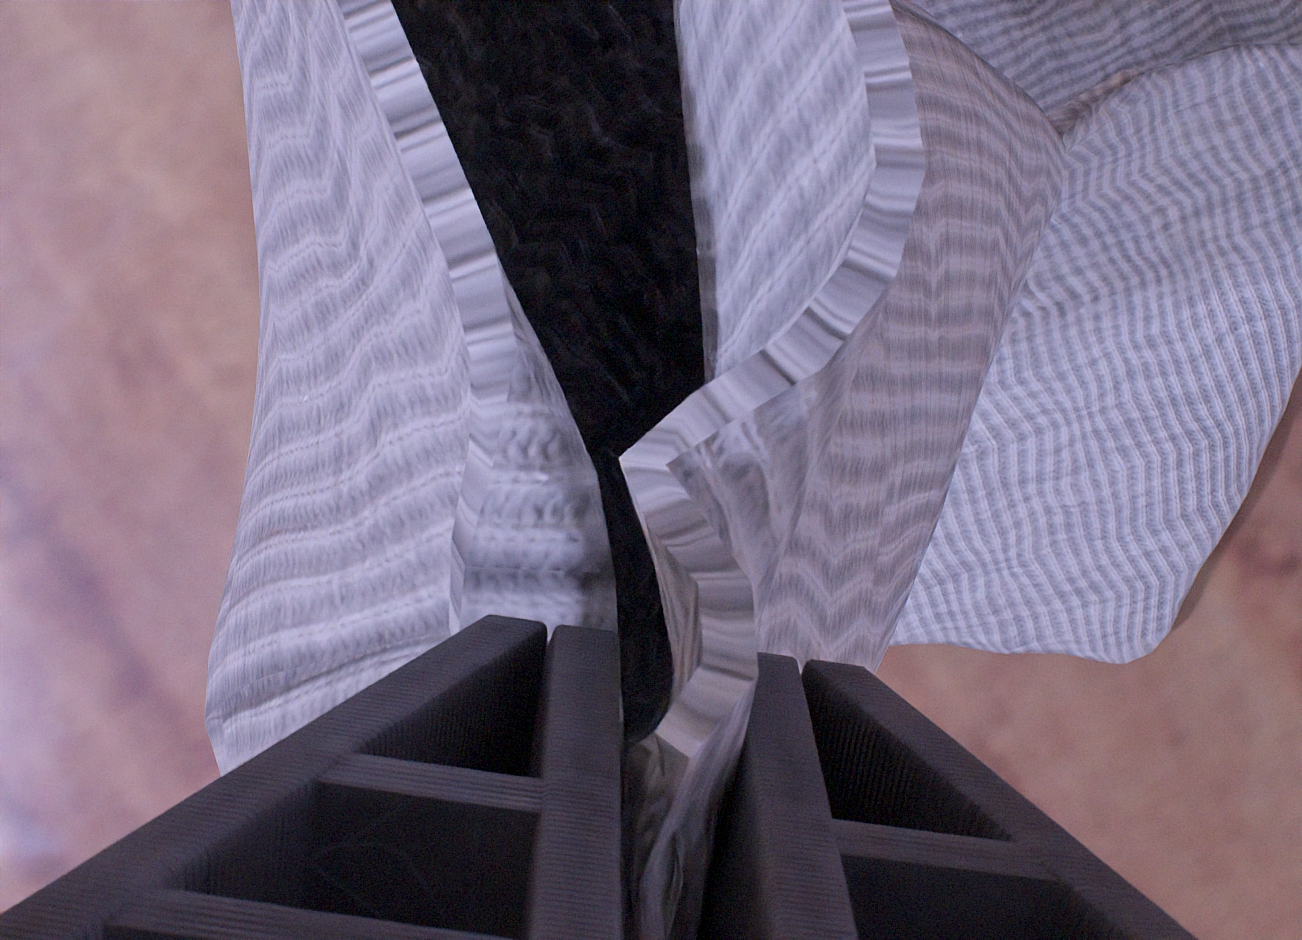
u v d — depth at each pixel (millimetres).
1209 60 285
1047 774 330
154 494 321
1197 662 328
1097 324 307
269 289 122
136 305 317
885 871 72
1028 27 301
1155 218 301
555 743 76
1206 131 294
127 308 317
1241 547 325
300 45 106
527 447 89
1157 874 333
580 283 201
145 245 316
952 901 72
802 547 110
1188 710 329
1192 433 309
